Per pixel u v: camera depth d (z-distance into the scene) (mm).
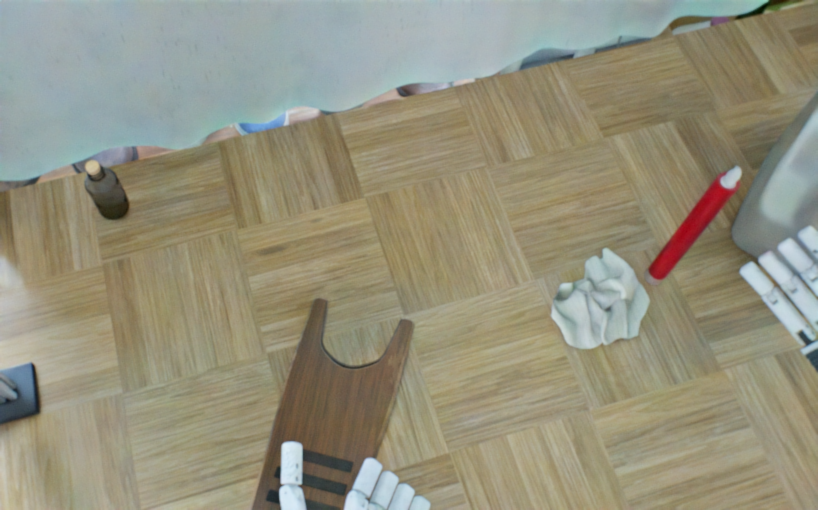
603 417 918
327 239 1016
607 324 954
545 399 927
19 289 978
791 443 909
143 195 1041
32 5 829
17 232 1013
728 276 1002
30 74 904
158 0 854
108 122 1025
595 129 1099
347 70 1035
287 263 1000
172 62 938
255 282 987
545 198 1048
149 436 900
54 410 912
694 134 1098
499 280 994
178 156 1069
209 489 875
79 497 869
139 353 944
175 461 888
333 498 785
